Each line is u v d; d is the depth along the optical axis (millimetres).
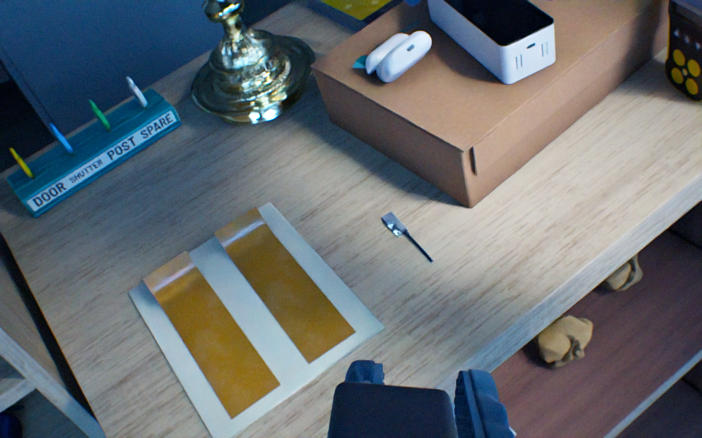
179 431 609
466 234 678
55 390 675
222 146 850
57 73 2013
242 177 805
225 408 609
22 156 2561
